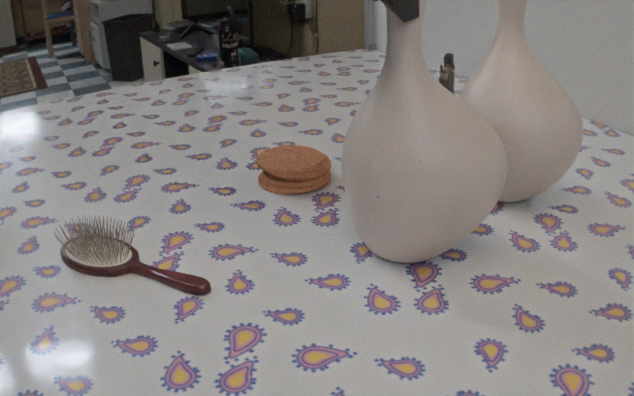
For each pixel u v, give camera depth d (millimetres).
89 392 468
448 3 1416
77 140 1066
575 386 463
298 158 855
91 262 645
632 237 691
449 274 634
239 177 885
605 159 932
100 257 651
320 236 717
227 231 732
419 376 489
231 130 1086
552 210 766
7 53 6221
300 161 844
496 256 664
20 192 852
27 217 773
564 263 644
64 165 950
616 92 1052
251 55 2305
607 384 461
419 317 566
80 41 5170
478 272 635
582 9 1070
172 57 3139
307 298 600
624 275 614
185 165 934
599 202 784
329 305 588
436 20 1473
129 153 992
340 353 520
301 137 1041
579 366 486
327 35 2323
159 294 607
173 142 1035
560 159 691
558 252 667
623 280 605
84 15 5012
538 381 473
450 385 477
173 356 516
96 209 794
